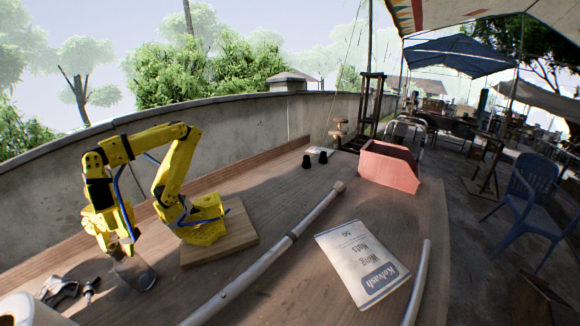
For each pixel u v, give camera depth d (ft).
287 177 1.786
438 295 0.573
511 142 13.268
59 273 0.504
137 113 2.467
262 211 1.301
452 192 5.211
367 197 1.406
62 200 1.612
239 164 1.834
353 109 10.806
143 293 0.620
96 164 0.423
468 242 3.104
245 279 0.683
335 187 1.392
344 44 55.752
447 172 6.702
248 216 1.174
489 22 12.533
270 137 5.640
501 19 9.876
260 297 0.698
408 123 4.106
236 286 0.650
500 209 3.812
